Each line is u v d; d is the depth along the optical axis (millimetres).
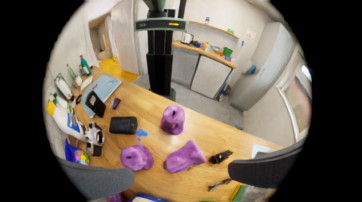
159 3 149
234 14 542
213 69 1152
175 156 185
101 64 2306
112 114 287
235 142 271
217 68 1105
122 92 372
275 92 600
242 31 731
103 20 1084
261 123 809
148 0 104
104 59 2651
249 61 980
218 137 287
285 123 272
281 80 441
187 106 1468
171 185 158
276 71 492
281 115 391
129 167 110
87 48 363
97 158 144
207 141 275
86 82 357
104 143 199
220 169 198
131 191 108
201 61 1109
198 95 1677
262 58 634
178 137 277
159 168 196
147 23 297
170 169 159
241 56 1121
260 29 424
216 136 289
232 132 303
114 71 1953
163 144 254
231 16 612
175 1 618
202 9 746
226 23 788
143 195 101
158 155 226
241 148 249
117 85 379
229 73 1115
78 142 130
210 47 1050
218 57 971
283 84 432
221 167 203
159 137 268
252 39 712
